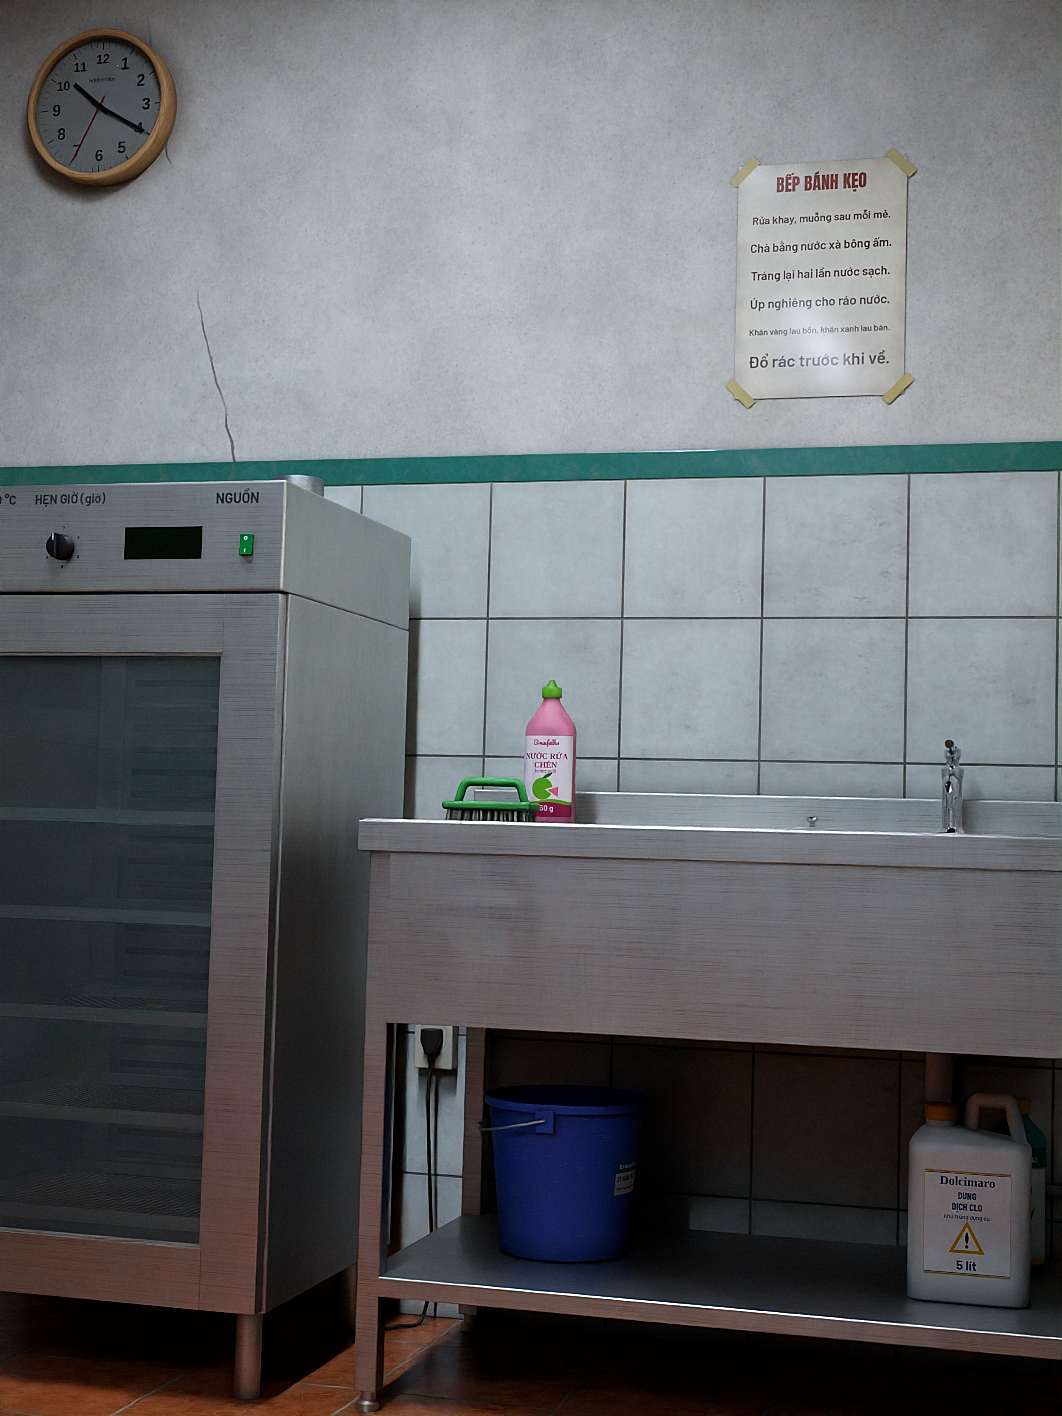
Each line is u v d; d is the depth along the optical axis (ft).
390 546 11.652
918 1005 9.331
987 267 11.532
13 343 13.175
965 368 11.526
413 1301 11.975
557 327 12.192
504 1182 10.563
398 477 12.362
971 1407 10.327
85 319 13.047
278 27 12.825
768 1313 9.468
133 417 12.906
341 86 12.681
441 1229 11.207
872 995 9.390
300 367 12.622
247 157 12.820
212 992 10.070
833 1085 11.411
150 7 13.079
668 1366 10.966
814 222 11.811
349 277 12.576
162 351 12.884
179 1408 9.933
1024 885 9.242
